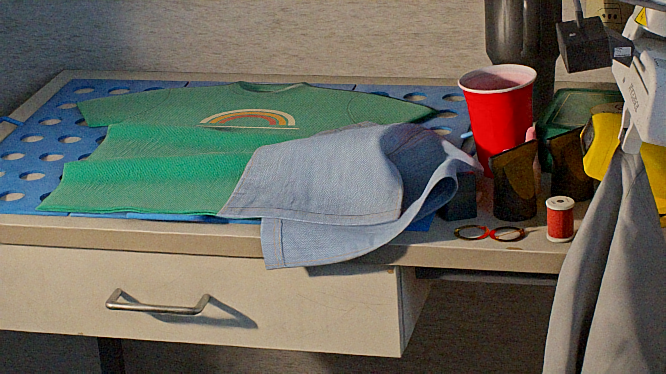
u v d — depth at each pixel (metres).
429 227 1.758
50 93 2.268
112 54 2.355
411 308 1.832
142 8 2.311
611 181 1.629
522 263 1.695
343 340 1.804
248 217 1.787
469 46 2.208
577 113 1.891
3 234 1.850
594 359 1.650
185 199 1.856
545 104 2.028
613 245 1.632
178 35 2.315
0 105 2.441
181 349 2.545
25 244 1.848
